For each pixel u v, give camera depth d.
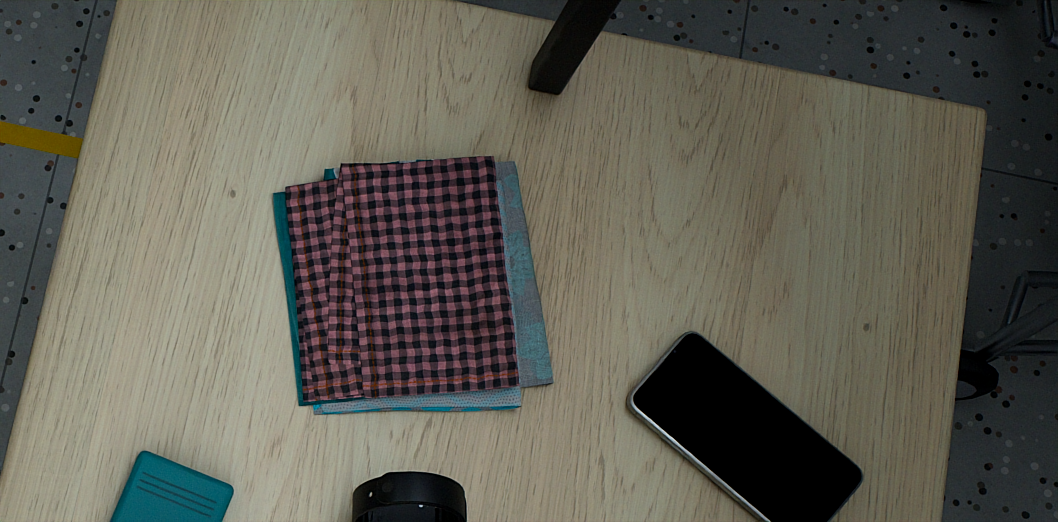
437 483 0.919
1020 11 2.107
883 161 1.043
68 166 2.056
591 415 1.005
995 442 1.979
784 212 1.035
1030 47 2.096
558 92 1.046
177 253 1.028
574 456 0.999
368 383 0.996
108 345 1.014
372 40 1.061
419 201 1.014
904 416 1.005
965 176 1.041
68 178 2.052
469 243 1.008
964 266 1.027
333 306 1.008
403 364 0.995
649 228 1.032
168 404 1.006
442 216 1.014
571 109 1.050
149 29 1.062
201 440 1.001
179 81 1.054
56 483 0.995
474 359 0.994
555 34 0.991
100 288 1.023
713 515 0.991
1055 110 2.076
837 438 1.002
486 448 1.000
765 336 1.017
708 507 0.992
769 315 1.020
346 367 1.000
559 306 1.021
